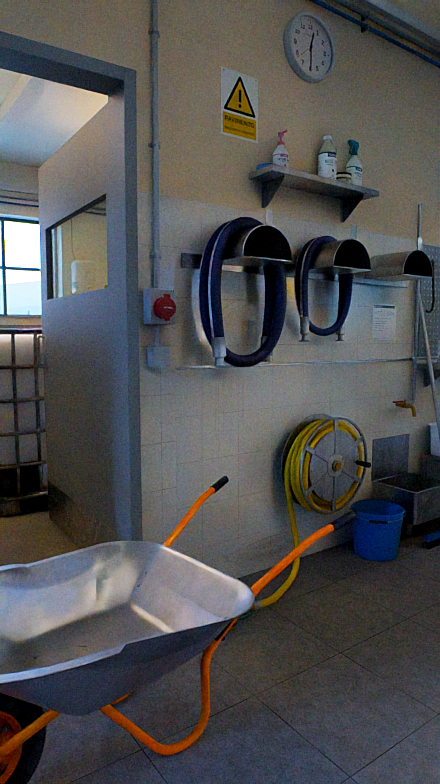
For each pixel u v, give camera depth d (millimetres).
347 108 2637
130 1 1938
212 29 2151
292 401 2592
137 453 2118
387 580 2458
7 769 1225
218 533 2403
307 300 2413
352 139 2676
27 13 1736
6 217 5750
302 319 2420
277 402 2537
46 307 3052
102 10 1881
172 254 2141
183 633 1218
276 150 2334
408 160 2948
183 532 2292
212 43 2157
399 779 1325
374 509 2884
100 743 1454
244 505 2476
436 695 1649
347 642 1955
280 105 2390
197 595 1551
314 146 2531
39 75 1891
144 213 2054
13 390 3289
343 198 2643
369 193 2549
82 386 2619
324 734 1490
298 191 2497
